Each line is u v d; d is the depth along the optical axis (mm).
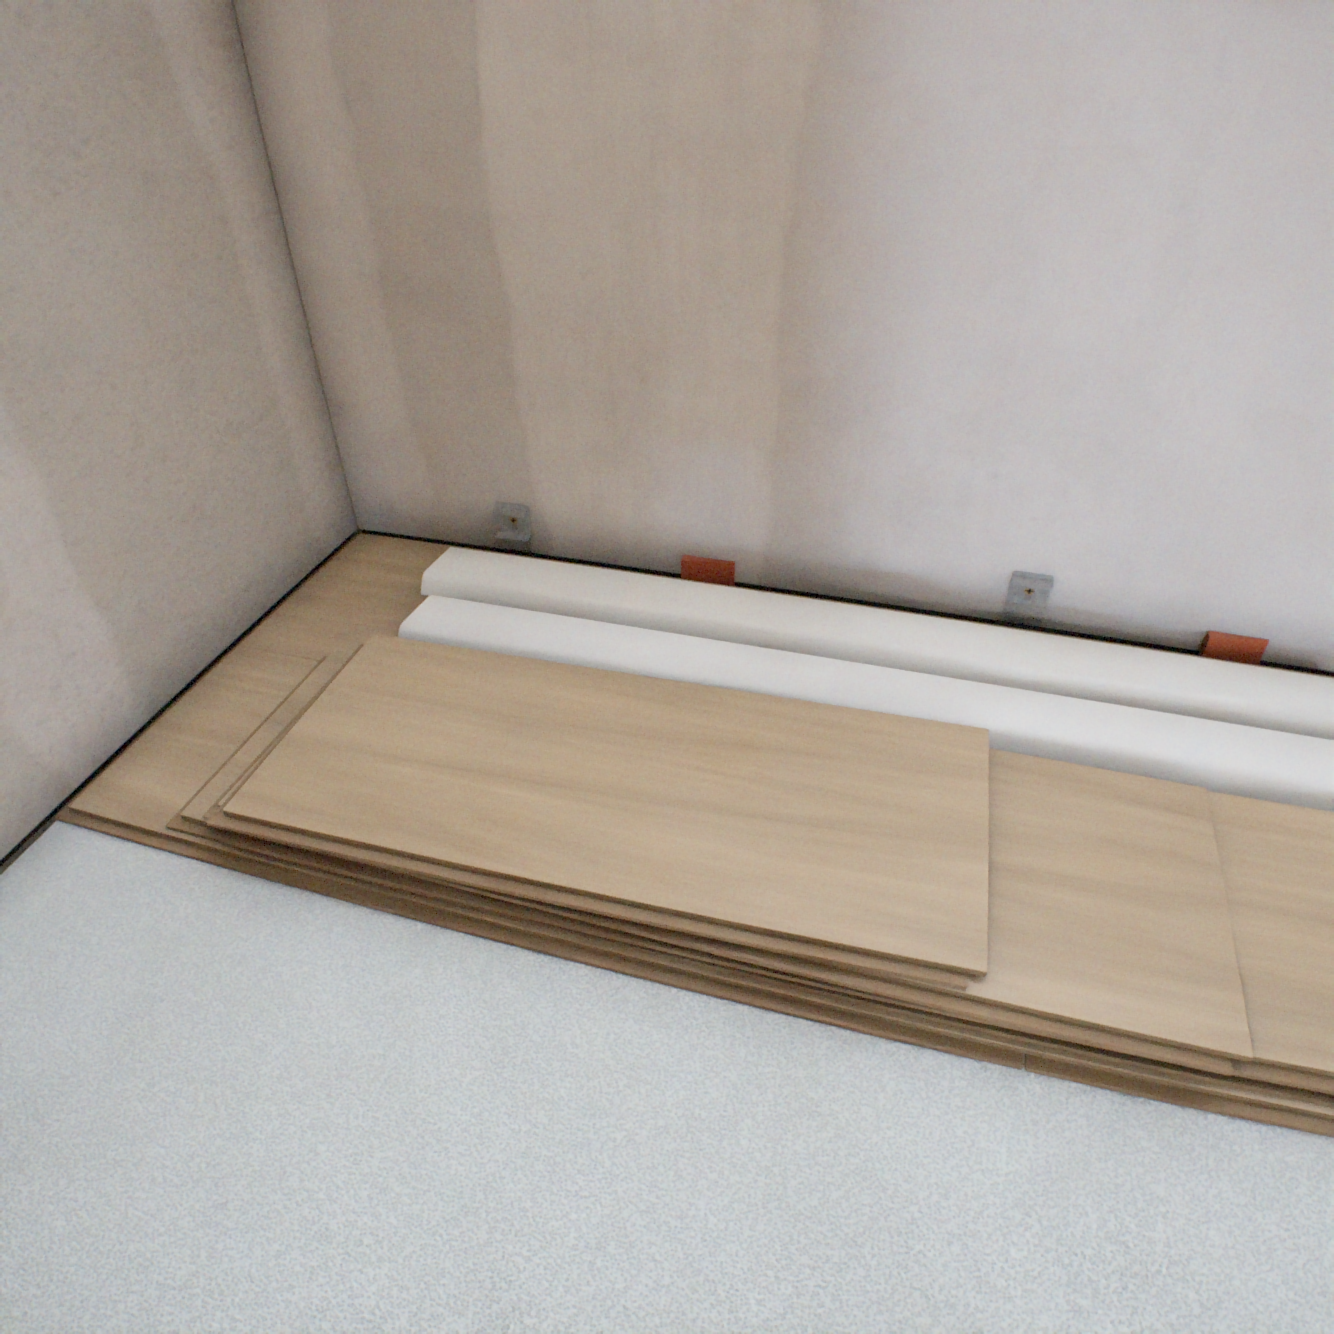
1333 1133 408
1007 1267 374
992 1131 421
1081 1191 397
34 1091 440
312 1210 398
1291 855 514
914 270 595
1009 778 559
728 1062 452
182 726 648
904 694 638
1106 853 510
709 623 714
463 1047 461
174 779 605
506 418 754
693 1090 441
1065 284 572
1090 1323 355
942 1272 374
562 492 782
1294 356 556
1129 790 548
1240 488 616
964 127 536
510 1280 375
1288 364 560
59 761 587
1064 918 476
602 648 686
